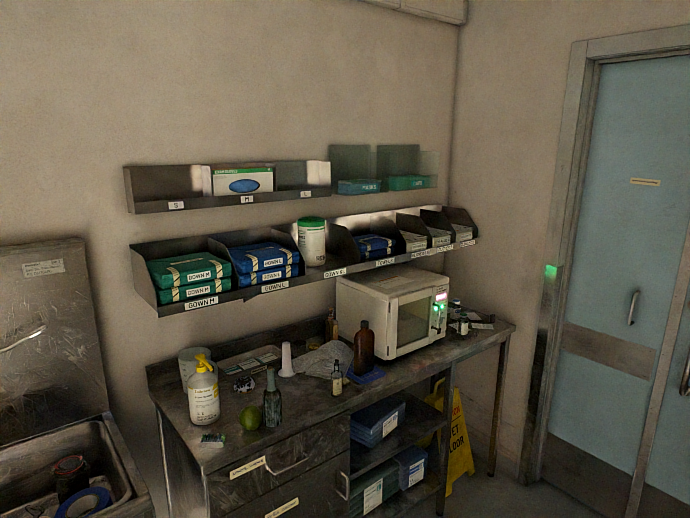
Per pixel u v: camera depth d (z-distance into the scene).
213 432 1.397
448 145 2.397
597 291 2.041
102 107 1.370
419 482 2.142
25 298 1.285
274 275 1.599
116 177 1.436
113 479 1.373
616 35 1.718
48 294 1.319
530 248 2.152
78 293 1.368
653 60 1.734
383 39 1.977
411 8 1.978
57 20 1.257
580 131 1.911
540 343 2.178
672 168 1.743
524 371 2.289
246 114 1.660
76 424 1.433
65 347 1.377
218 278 1.480
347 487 1.611
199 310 1.712
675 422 1.880
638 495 2.041
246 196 1.626
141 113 1.441
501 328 2.169
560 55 1.900
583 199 2.023
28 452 1.355
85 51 1.313
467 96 2.285
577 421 2.220
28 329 1.306
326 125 1.889
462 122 2.334
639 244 1.876
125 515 1.111
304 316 2.037
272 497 1.445
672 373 1.859
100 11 1.315
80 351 1.407
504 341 2.234
